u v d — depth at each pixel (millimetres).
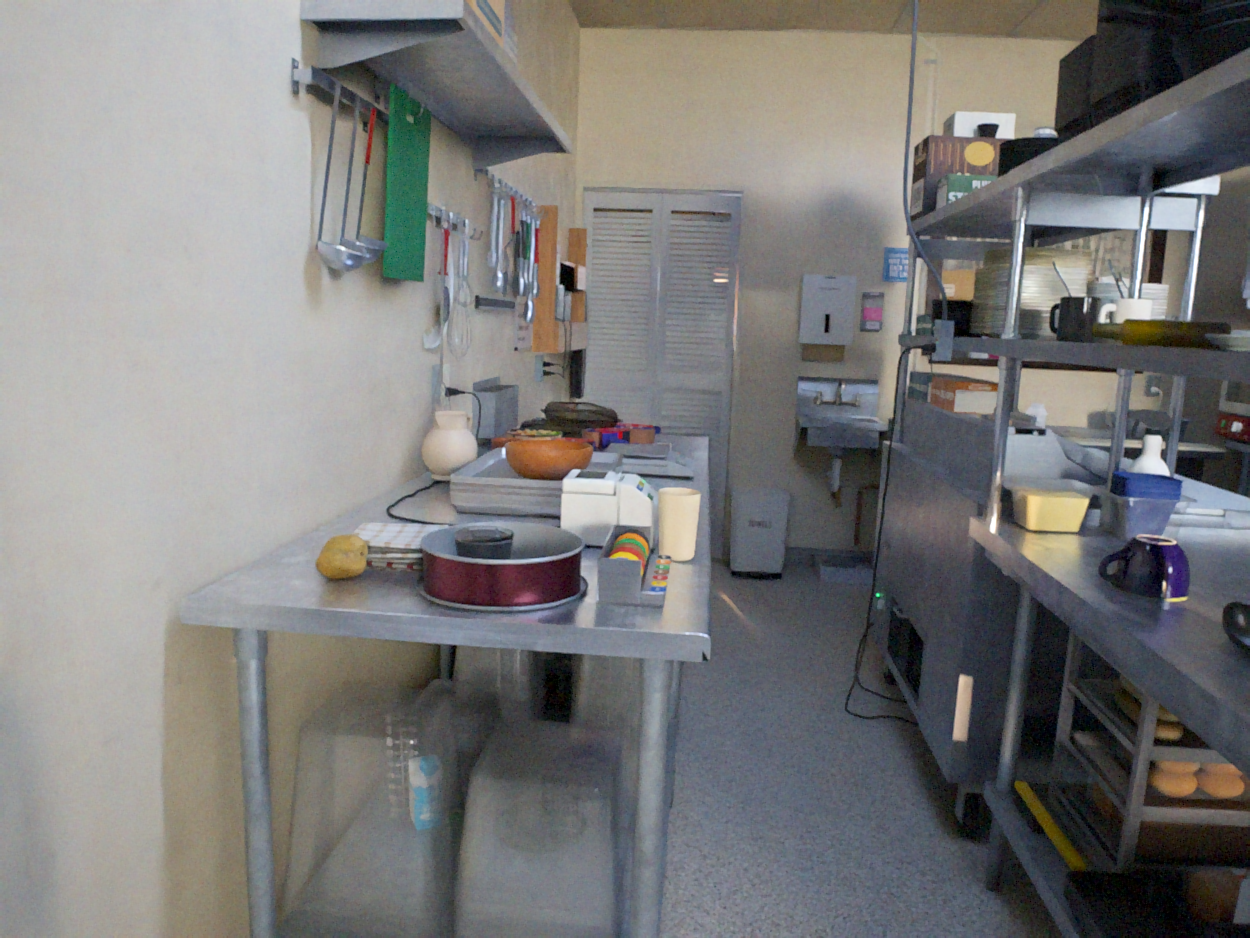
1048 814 1912
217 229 1377
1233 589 1583
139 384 1205
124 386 1173
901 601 2932
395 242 1980
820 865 2245
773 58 4724
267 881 1405
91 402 1109
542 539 1514
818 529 5084
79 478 1094
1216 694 1097
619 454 2327
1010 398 2143
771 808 2512
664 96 4802
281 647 1673
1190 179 1825
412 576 1448
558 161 4341
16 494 989
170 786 1321
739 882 2165
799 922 2021
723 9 4427
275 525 1627
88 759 1131
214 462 1408
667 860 2246
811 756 2831
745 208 4849
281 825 1701
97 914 1156
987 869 2148
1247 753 1015
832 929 1999
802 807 2522
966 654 2232
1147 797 1778
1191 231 2056
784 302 4912
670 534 1592
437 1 1575
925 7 4255
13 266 965
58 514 1059
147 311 1213
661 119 4822
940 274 4802
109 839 1178
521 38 3393
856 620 4193
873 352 4910
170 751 1318
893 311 4868
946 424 2722
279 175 1566
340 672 1965
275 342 1590
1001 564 2049
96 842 1151
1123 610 1438
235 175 1420
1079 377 4834
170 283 1263
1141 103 1380
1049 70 4611
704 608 1345
